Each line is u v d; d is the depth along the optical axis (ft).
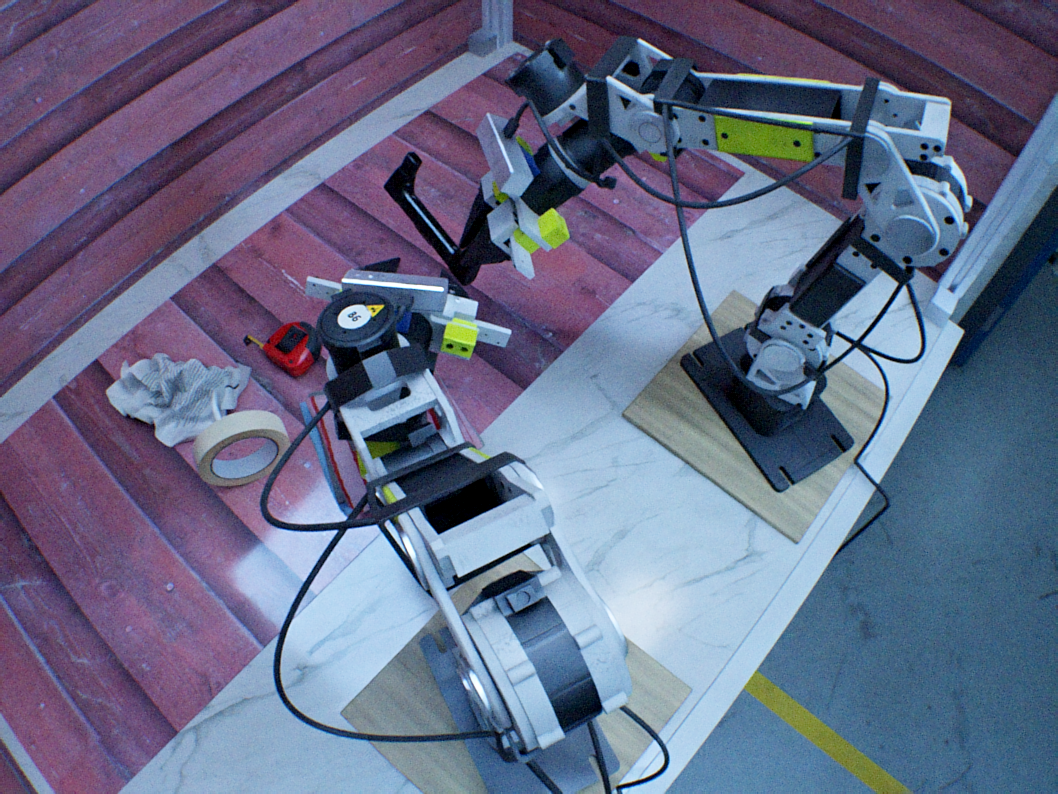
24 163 2.498
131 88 2.698
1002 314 5.552
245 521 2.759
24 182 2.547
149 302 3.287
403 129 3.852
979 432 5.942
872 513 5.579
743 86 1.982
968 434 5.932
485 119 2.311
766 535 2.754
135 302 3.288
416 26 3.770
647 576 2.677
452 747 2.346
